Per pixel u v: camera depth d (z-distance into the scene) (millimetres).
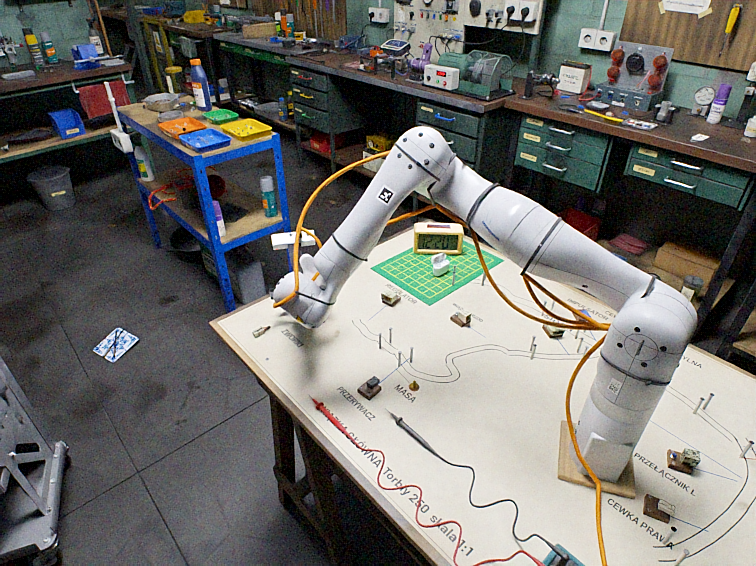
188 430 1840
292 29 4078
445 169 757
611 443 720
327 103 3339
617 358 648
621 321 625
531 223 682
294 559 1446
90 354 2189
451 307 1160
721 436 845
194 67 2264
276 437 1293
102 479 1670
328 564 1433
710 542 694
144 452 1761
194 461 1729
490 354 1027
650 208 2560
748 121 1896
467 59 2469
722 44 2024
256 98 4999
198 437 1819
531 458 819
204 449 1770
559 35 2559
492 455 826
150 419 1884
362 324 1114
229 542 1490
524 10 2330
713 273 2217
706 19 2031
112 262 2825
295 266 814
